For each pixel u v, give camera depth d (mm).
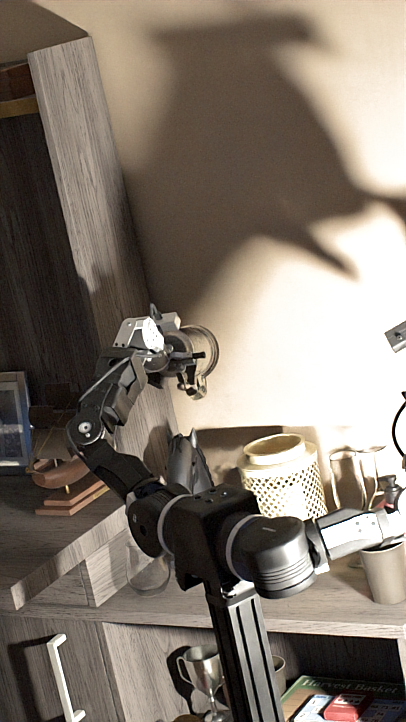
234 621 2463
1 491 3338
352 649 3186
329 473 3118
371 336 2970
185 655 3145
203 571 2431
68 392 3124
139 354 2745
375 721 2950
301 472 3152
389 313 2934
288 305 3041
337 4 2787
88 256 3022
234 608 2460
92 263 3032
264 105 2927
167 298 3182
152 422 3184
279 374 3103
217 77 2959
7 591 2792
